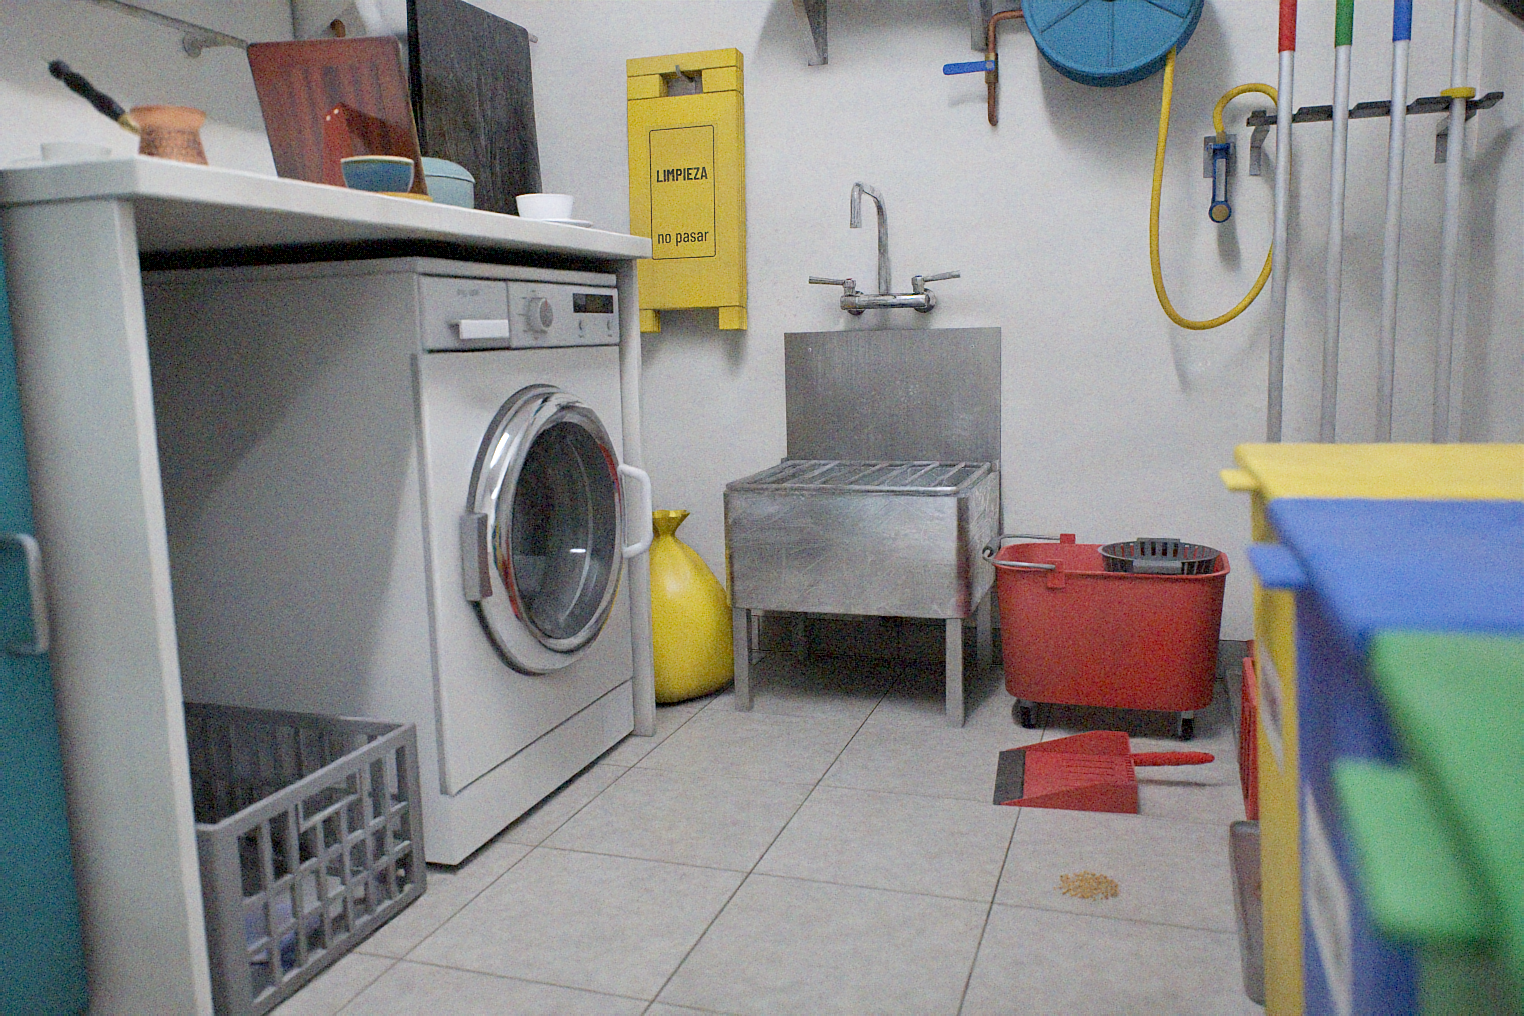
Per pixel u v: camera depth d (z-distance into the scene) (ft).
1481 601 1.606
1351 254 7.526
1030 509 8.390
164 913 3.838
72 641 3.795
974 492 7.250
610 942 4.822
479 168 8.188
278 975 4.400
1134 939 4.735
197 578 5.685
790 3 8.414
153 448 3.641
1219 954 4.606
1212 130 7.676
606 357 6.794
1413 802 1.038
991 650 8.483
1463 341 7.399
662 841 5.773
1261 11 7.490
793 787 6.414
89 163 3.493
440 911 5.123
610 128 8.974
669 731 7.376
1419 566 1.842
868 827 5.871
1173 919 4.886
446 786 5.401
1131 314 7.992
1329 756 2.057
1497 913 0.813
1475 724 1.125
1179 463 8.031
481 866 5.551
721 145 8.478
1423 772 1.092
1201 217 7.770
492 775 5.732
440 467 5.257
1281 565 2.053
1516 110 6.401
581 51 8.960
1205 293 7.828
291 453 5.408
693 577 7.778
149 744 3.754
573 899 5.200
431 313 5.148
